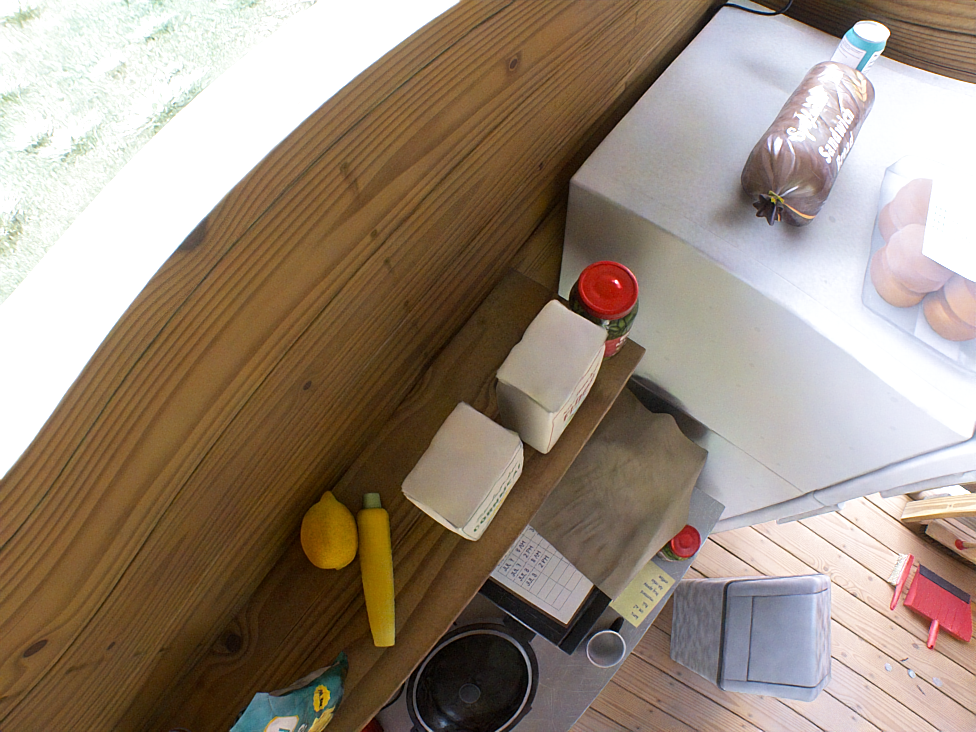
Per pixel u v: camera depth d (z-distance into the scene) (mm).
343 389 581
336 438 633
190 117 336
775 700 1735
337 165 371
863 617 1812
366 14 362
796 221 611
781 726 1691
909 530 1922
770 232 642
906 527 1939
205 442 413
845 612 1832
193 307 326
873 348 569
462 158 513
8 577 276
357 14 364
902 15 780
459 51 401
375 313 548
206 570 522
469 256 665
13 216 3200
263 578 667
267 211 340
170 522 419
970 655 1719
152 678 519
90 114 3608
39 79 3887
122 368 293
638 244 712
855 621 1811
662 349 904
